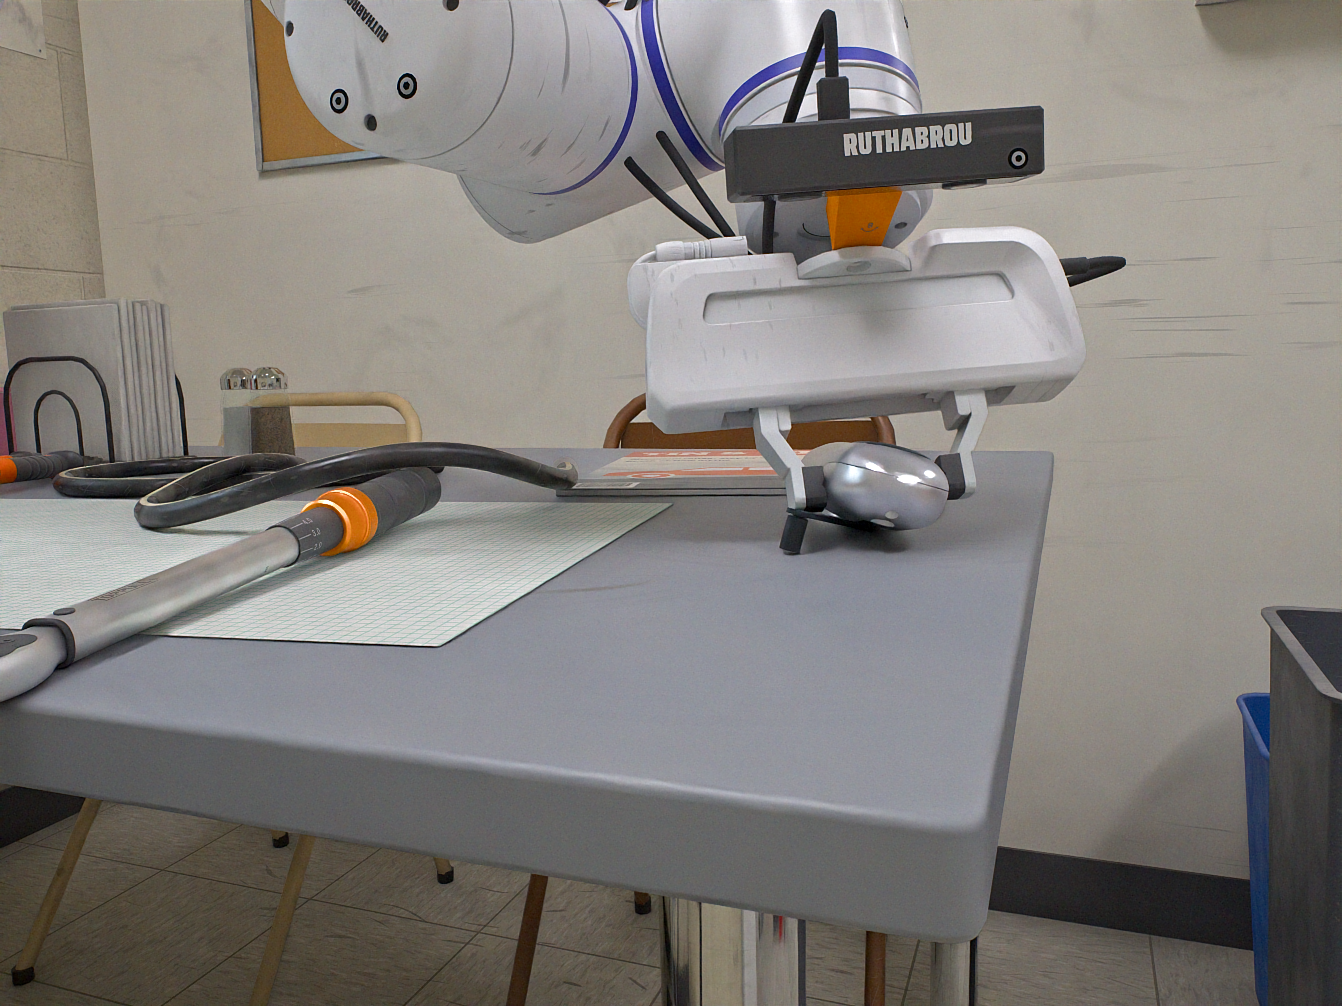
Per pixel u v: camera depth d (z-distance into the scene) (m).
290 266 1.870
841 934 1.510
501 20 0.410
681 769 0.216
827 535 0.495
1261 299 1.339
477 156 0.454
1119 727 1.471
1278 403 1.347
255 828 1.911
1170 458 1.401
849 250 0.470
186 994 1.405
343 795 0.238
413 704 0.262
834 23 0.412
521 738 0.236
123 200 1.987
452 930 1.548
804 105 0.474
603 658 0.299
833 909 0.199
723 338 0.470
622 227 1.635
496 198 0.583
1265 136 1.313
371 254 1.806
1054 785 1.514
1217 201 1.341
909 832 0.192
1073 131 1.390
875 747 0.225
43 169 1.906
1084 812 1.504
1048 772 1.514
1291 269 1.322
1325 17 1.274
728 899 0.207
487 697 0.266
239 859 1.791
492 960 1.467
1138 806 1.476
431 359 1.791
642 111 0.525
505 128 0.444
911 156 0.411
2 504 0.694
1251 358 1.352
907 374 0.468
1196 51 1.327
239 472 0.715
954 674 0.275
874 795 0.201
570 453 0.987
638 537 0.503
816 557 0.441
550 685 0.275
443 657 0.304
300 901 1.644
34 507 0.673
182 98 1.905
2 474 0.765
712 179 1.574
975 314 0.478
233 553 0.382
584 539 0.496
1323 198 1.300
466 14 0.396
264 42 1.816
